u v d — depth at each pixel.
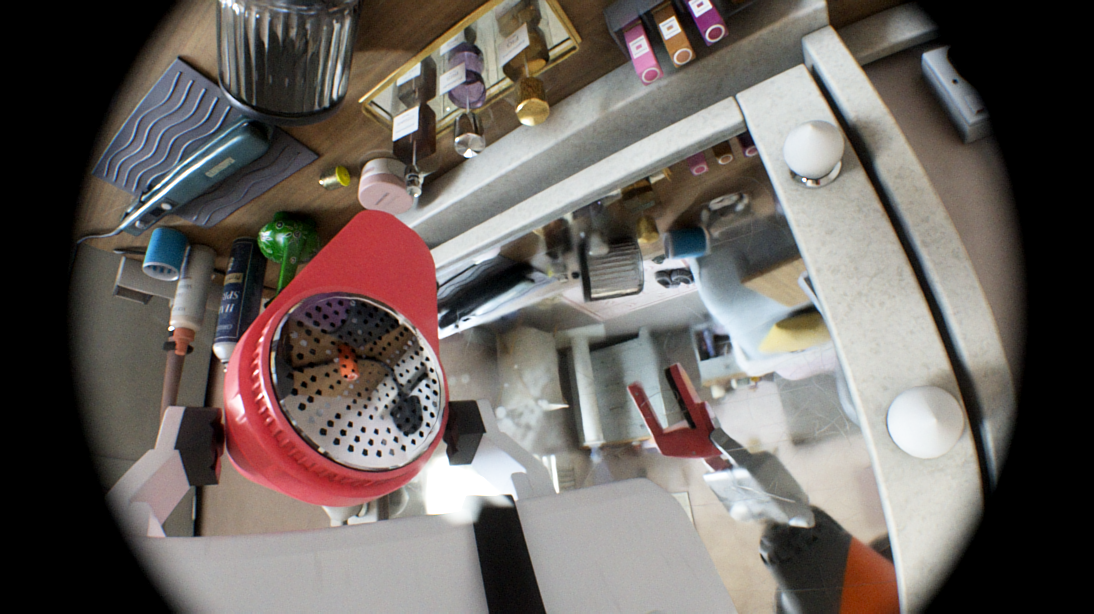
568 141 0.419
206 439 0.105
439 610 0.085
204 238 0.557
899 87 0.355
